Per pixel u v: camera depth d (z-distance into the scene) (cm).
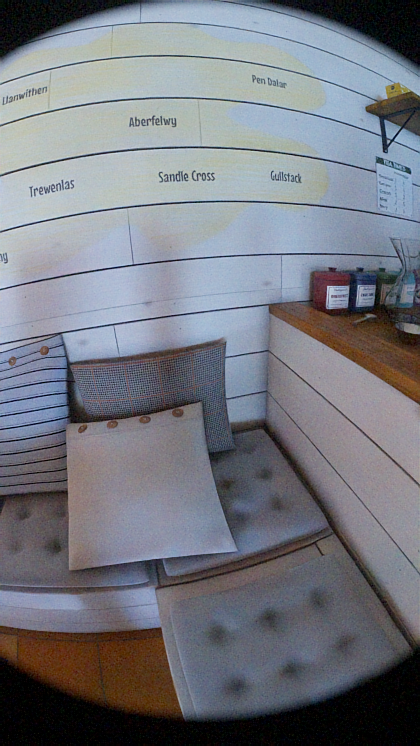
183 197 63.7
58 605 49.4
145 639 62.8
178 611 39.8
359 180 71.0
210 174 62.6
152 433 61.2
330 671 23.7
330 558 47.1
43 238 59.1
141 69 46.0
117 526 48.3
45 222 57.8
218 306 77.7
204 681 25.8
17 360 66.8
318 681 22.5
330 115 60.3
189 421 65.0
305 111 58.9
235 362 86.2
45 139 48.9
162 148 57.8
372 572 43.2
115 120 51.3
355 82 55.4
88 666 49.9
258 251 73.9
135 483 53.0
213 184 63.9
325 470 62.4
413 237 83.9
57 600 48.0
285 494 64.1
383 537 41.4
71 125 49.1
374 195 74.0
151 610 58.2
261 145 61.6
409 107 48.4
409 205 77.9
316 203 71.6
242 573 50.8
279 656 28.9
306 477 72.4
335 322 61.6
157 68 46.8
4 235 55.9
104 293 68.8
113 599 51.2
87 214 59.9
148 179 59.9
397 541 37.4
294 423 76.7
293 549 55.0
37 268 61.7
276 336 80.2
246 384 90.4
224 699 22.1
